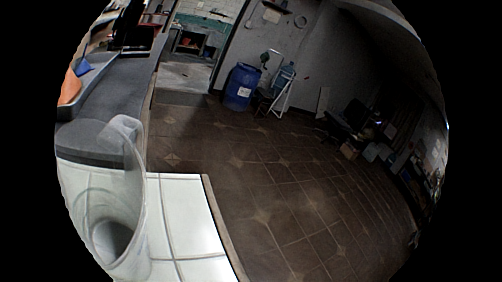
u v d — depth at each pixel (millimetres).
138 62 457
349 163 2701
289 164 1976
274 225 1234
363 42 2973
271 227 1210
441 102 1408
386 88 3757
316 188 1803
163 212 170
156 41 813
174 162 1347
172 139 1547
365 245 1278
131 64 426
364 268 999
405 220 1922
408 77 3014
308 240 1204
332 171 2240
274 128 2561
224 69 2488
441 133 1893
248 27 2136
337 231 1368
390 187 2733
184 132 1699
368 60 3394
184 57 4001
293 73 2454
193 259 140
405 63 2462
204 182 231
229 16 4459
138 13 452
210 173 1422
